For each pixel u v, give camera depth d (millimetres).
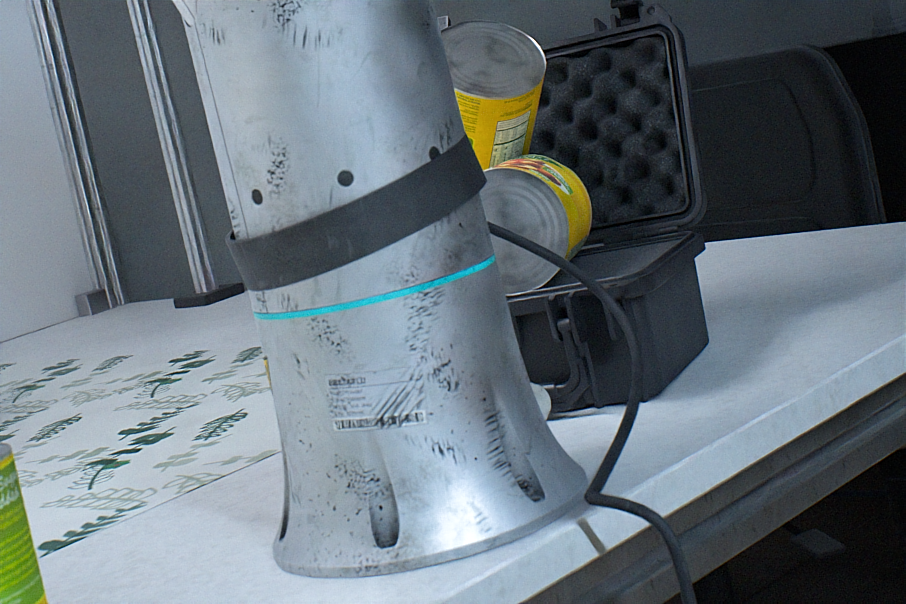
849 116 2411
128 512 1044
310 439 834
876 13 2800
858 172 2399
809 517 3358
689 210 1137
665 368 1025
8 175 2151
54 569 954
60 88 2189
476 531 801
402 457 813
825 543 2159
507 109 1110
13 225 2142
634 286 999
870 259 1287
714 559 886
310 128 822
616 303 924
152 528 994
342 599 778
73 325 2099
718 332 1158
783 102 2474
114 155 3005
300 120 823
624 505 785
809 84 2440
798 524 3332
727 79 2565
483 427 823
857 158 2401
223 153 857
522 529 806
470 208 850
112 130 3012
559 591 809
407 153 828
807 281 1261
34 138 2186
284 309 836
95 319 2106
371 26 829
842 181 2404
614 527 827
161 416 1339
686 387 1024
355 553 809
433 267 825
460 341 826
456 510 805
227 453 1145
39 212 2170
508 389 840
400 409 815
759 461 926
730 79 2560
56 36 2208
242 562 878
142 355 1696
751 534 910
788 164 2474
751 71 2526
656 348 1017
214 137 865
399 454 813
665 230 1138
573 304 1011
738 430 904
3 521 744
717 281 1349
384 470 815
